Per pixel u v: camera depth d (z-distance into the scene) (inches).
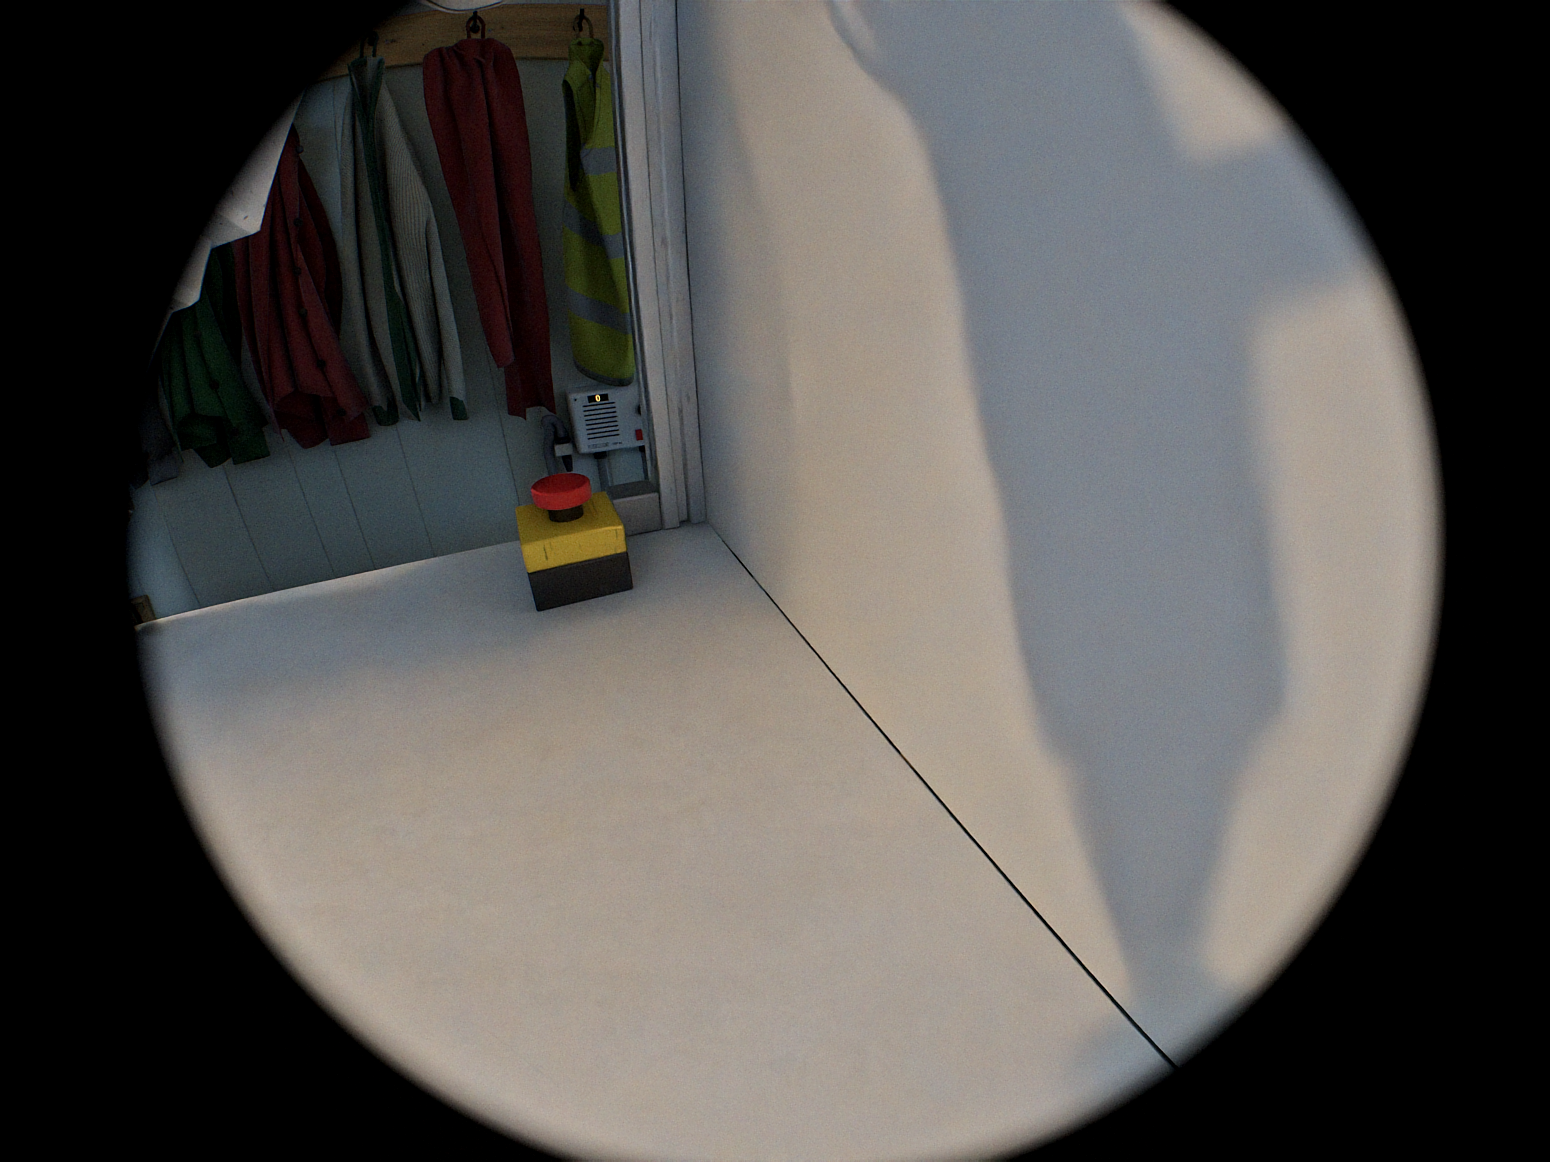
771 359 12.75
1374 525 3.71
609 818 9.87
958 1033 6.81
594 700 12.49
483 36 37.98
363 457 50.82
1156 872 6.15
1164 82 4.27
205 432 40.16
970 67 6.11
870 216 8.51
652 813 9.98
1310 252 3.69
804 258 10.53
